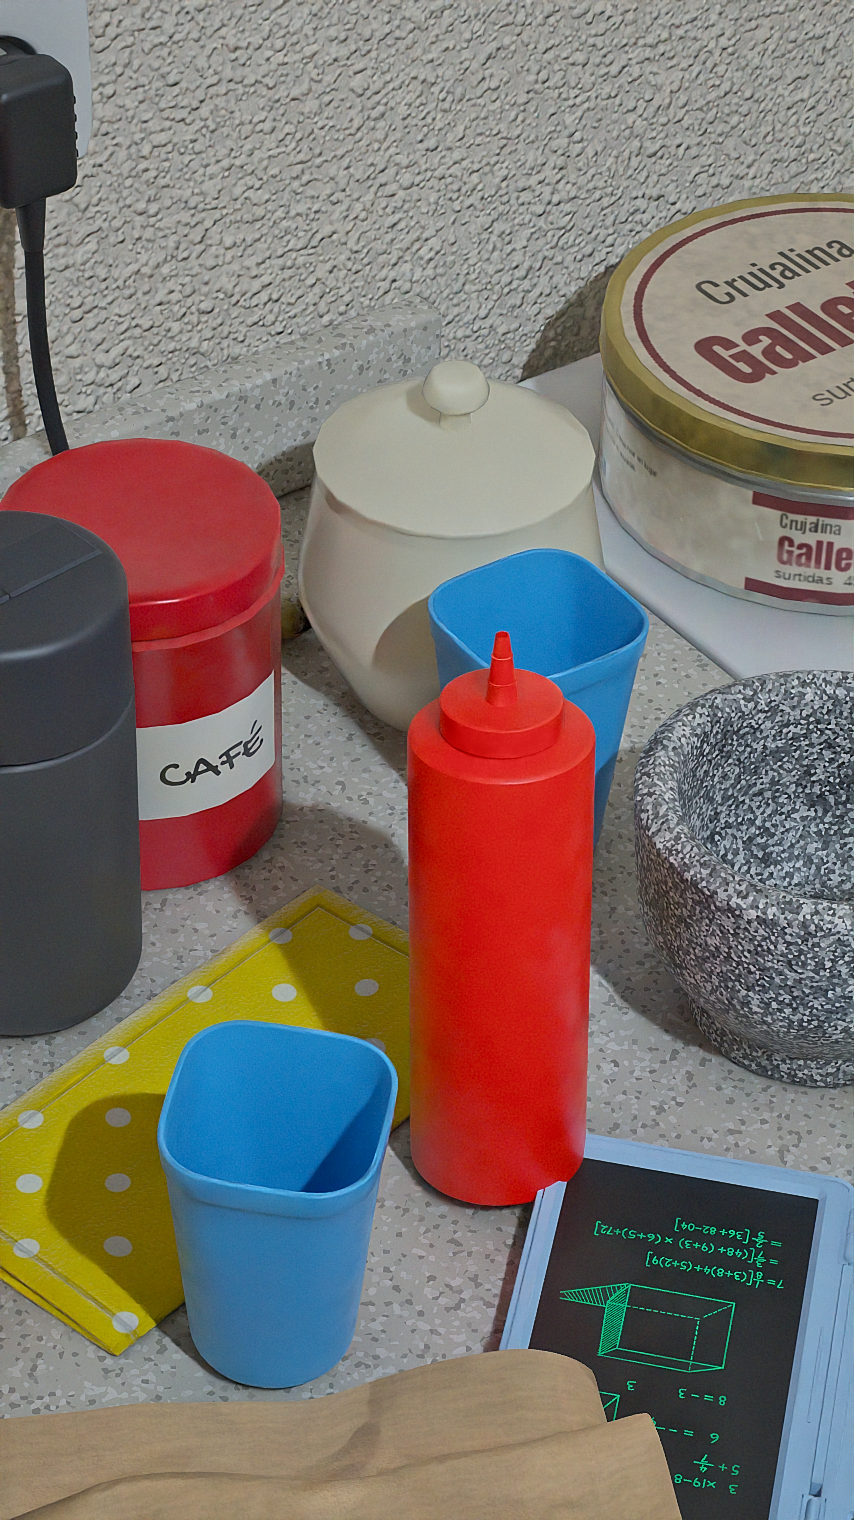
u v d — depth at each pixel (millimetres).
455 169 1434
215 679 1193
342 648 1279
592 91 1456
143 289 1371
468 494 1241
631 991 1209
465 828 1047
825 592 1365
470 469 1246
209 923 1231
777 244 1437
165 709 1192
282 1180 1082
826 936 1103
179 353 1399
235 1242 1019
